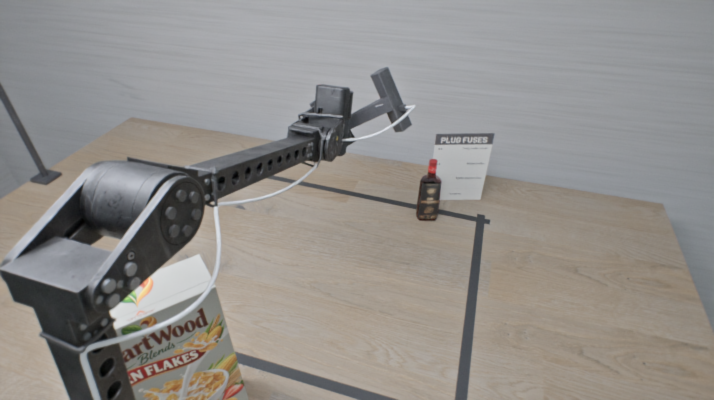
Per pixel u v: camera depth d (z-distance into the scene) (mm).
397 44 1259
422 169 1355
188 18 1399
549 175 1366
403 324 899
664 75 1115
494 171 1412
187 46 1461
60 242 335
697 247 1370
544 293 962
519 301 945
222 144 1483
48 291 298
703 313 918
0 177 2128
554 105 1236
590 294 959
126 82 1626
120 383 373
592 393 781
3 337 882
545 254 1057
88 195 350
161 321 546
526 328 890
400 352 848
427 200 1115
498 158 1381
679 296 954
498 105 1281
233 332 886
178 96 1596
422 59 1264
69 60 1641
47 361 838
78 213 357
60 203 343
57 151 1976
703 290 1455
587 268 1020
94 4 1467
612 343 862
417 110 1362
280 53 1380
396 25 1228
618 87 1162
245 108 1543
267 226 1145
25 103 1849
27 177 2159
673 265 1027
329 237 1110
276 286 982
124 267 315
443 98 1315
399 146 1457
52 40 1608
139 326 532
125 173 354
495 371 815
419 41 1236
